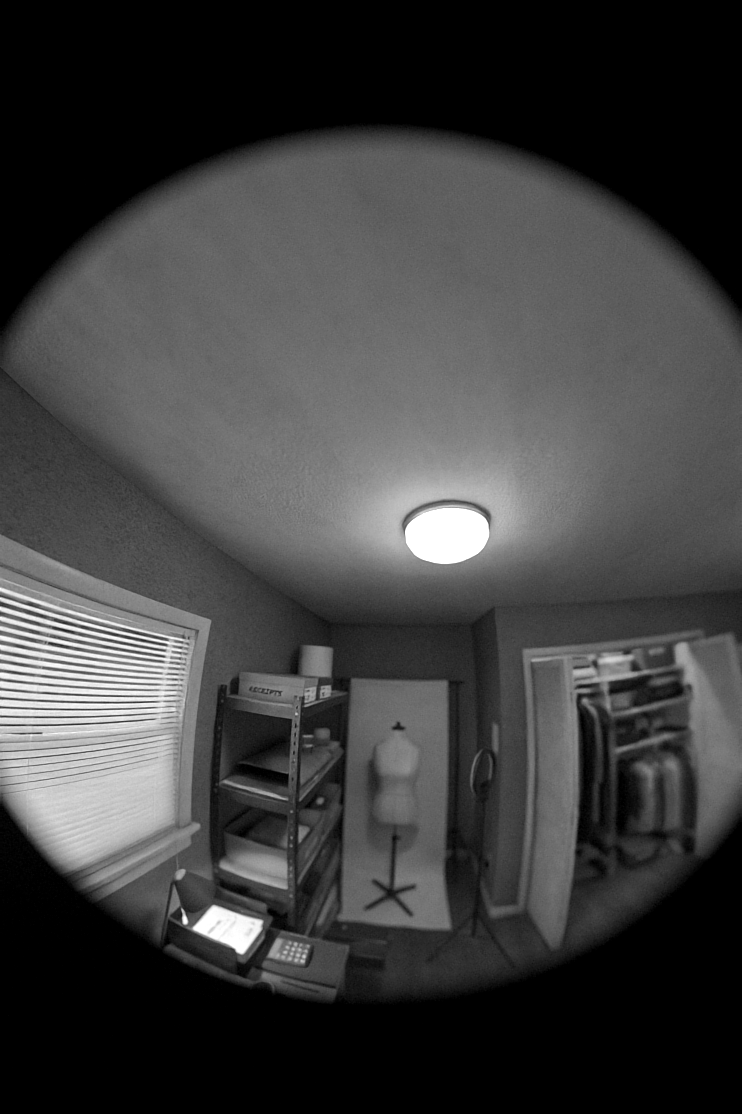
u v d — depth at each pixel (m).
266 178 0.134
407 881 1.440
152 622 0.741
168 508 0.801
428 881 1.426
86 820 0.360
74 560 0.482
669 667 1.773
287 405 0.468
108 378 0.342
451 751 2.183
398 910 1.127
